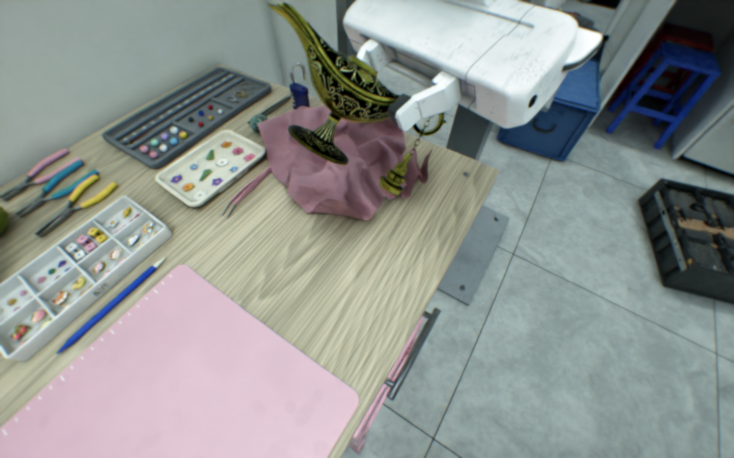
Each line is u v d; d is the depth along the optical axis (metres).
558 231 1.372
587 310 1.152
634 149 1.724
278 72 0.900
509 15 0.201
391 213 0.448
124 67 0.563
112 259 0.395
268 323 0.353
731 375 1.007
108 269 0.389
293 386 0.313
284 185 0.480
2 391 0.305
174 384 0.312
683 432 0.911
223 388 0.310
